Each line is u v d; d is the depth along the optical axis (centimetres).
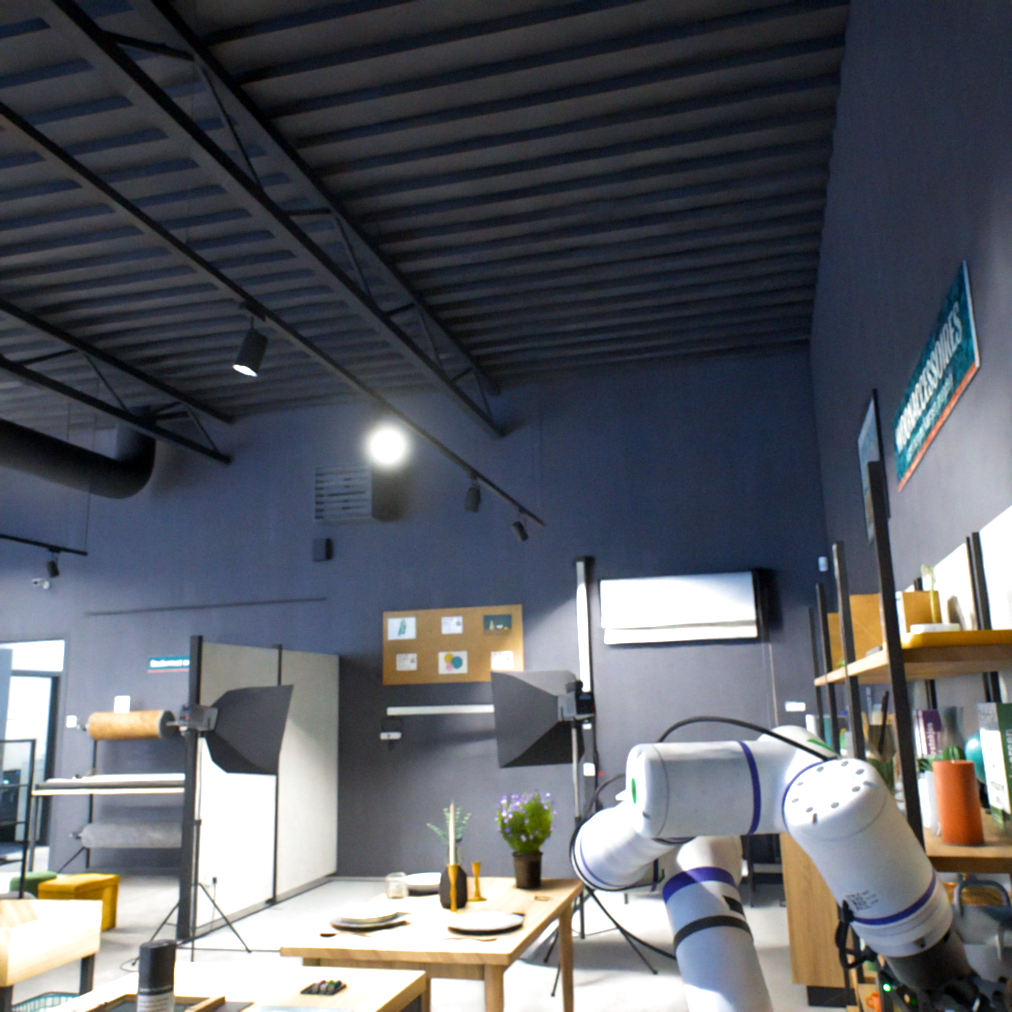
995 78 220.2
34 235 635.7
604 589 866.8
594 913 715.5
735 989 135.8
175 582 1011.0
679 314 792.7
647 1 439.8
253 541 996.8
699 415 901.8
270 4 445.0
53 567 823.4
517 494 933.0
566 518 915.8
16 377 743.7
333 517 938.8
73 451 888.8
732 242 686.3
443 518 947.9
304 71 480.9
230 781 743.8
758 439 883.5
